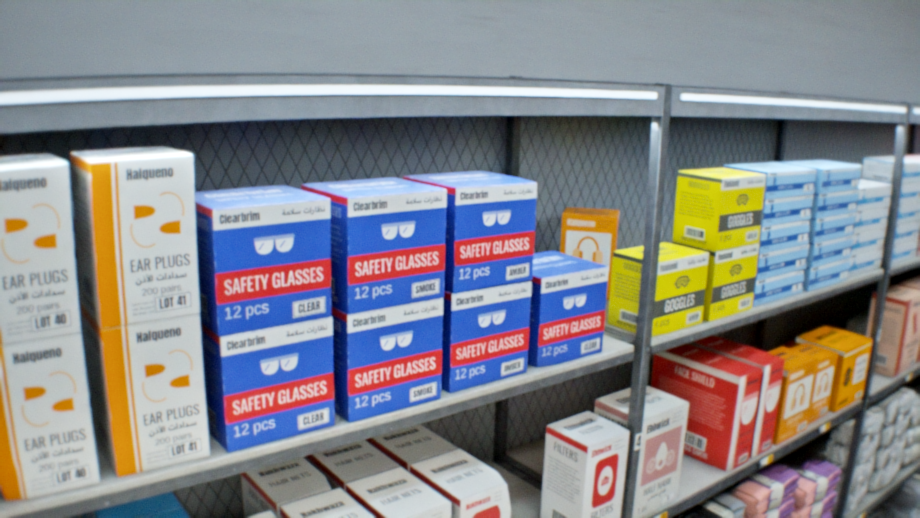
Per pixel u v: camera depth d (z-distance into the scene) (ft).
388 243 3.778
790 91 8.563
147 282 3.101
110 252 2.980
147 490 3.208
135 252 3.047
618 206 7.065
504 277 4.329
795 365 6.764
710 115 5.128
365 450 5.033
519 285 4.410
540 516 5.507
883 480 9.047
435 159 5.712
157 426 3.243
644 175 7.210
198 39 4.457
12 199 2.694
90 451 3.061
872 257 7.411
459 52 5.651
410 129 5.526
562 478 5.281
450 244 4.095
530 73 6.110
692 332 5.506
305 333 3.603
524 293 4.447
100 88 2.771
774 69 8.273
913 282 9.083
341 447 5.059
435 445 5.146
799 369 6.761
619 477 5.344
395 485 4.610
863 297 10.914
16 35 3.807
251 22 4.640
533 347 4.636
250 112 3.181
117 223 2.977
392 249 3.799
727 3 7.527
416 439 5.226
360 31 5.120
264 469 4.711
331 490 4.579
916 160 7.920
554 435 5.292
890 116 6.962
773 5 8.050
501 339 4.413
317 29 4.924
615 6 6.551
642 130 6.923
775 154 8.414
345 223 3.634
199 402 3.346
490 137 5.872
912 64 10.653
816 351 7.337
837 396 7.448
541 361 4.672
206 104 3.055
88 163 2.875
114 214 2.963
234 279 3.330
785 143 8.689
